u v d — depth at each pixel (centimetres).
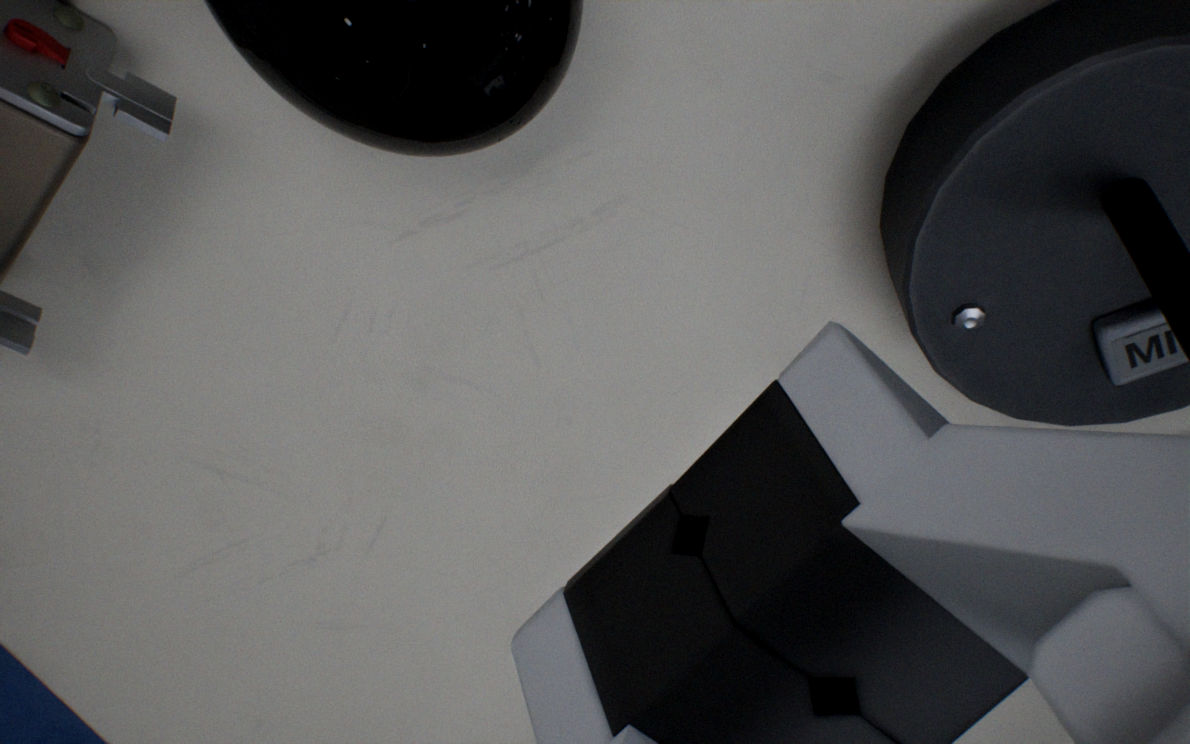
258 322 29.4
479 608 34.7
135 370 29.9
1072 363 28.9
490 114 23.9
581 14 24.0
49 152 23.4
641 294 29.7
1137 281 27.8
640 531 10.0
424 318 29.6
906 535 8.2
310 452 31.5
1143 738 6.4
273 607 34.2
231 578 33.6
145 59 25.9
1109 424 32.7
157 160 27.1
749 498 9.4
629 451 32.2
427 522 33.0
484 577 34.1
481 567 33.9
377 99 23.2
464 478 32.3
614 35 26.2
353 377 30.4
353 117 23.6
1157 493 7.1
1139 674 6.6
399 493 32.4
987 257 27.2
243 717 36.4
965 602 8.8
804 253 29.4
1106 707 6.6
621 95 27.0
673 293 29.7
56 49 24.0
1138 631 6.7
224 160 27.2
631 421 31.6
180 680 35.5
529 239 28.7
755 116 27.4
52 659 34.7
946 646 9.3
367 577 33.9
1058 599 7.8
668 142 27.6
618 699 9.2
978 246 27.1
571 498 32.9
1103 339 28.1
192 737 36.7
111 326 29.2
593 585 10.1
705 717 9.1
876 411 9.0
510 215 28.3
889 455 8.7
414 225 28.3
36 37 23.8
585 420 31.5
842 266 29.6
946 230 26.8
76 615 33.9
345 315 29.4
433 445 31.6
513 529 33.3
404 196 27.9
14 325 27.1
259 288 28.9
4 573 32.9
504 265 29.0
